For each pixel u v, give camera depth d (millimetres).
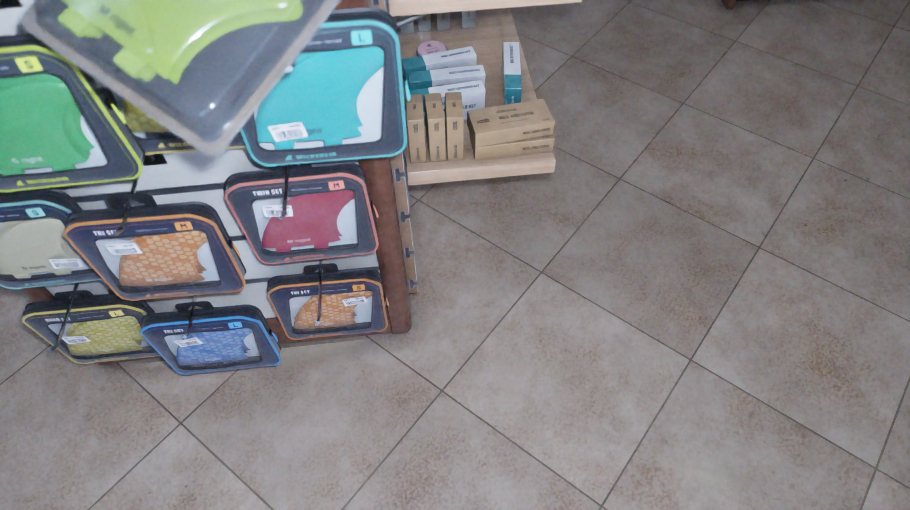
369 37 571
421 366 1166
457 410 1113
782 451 1059
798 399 1114
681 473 1040
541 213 1384
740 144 1502
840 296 1241
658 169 1458
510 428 1092
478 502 1018
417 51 1049
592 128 1545
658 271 1285
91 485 1046
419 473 1048
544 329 1209
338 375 1158
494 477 1042
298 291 943
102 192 831
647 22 1808
